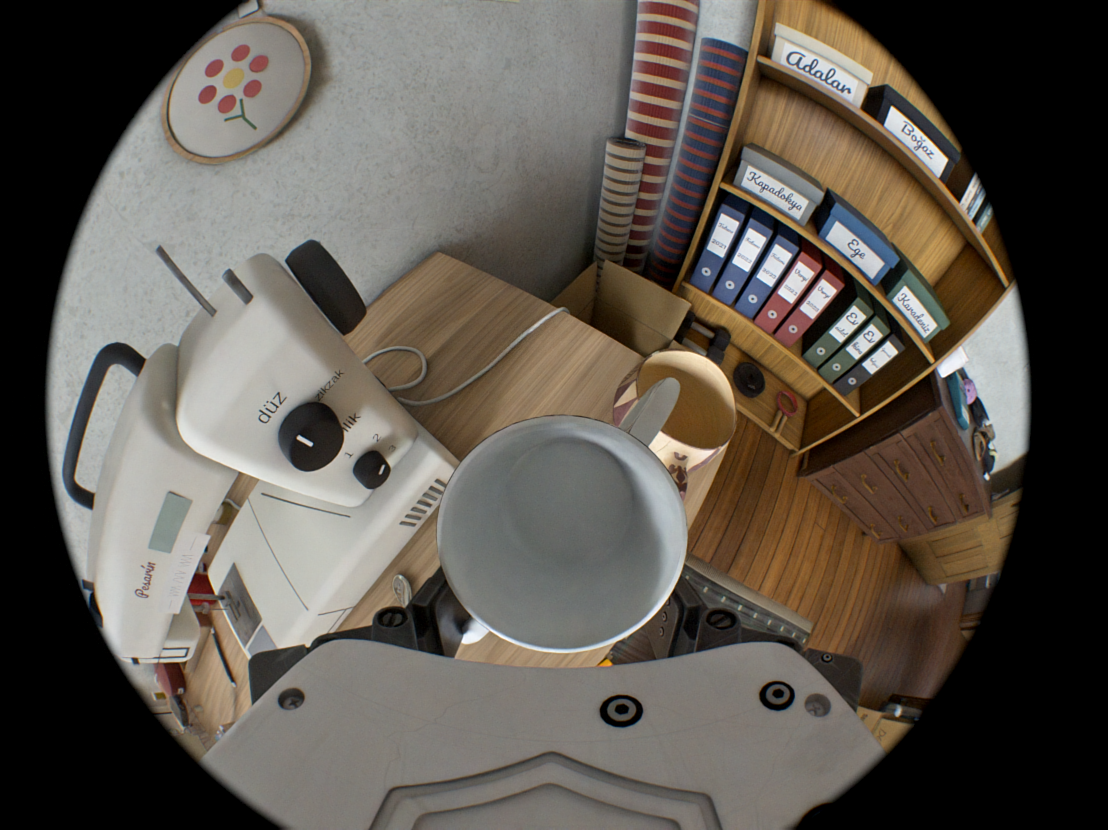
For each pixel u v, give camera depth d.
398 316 0.437
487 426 0.349
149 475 0.050
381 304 0.454
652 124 0.584
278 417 0.113
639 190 0.809
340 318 0.144
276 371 0.102
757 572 0.836
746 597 0.795
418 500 0.248
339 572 0.194
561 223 0.819
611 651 0.764
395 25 0.137
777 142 0.465
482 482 0.112
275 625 0.158
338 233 0.332
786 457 1.038
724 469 1.039
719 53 0.287
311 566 0.192
